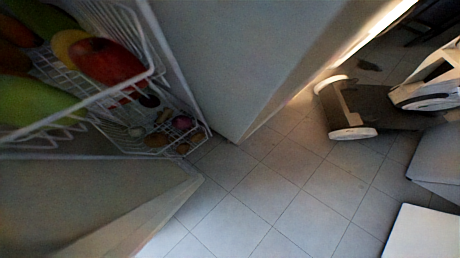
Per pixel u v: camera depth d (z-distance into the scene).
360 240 0.551
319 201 0.617
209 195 0.618
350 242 0.548
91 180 0.197
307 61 0.089
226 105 0.249
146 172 0.333
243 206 0.600
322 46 0.077
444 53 0.410
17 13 0.154
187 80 0.261
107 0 0.130
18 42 0.203
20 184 0.134
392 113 0.671
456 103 0.524
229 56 0.129
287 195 0.626
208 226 0.562
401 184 0.661
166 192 0.279
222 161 0.695
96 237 0.123
